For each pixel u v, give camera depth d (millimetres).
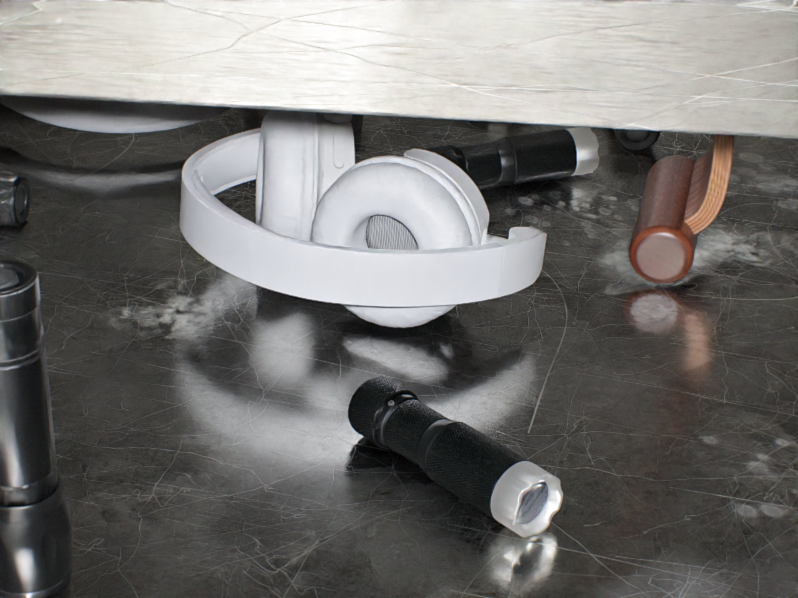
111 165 935
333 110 542
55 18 540
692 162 871
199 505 653
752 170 935
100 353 755
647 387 732
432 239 740
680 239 799
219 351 757
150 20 536
